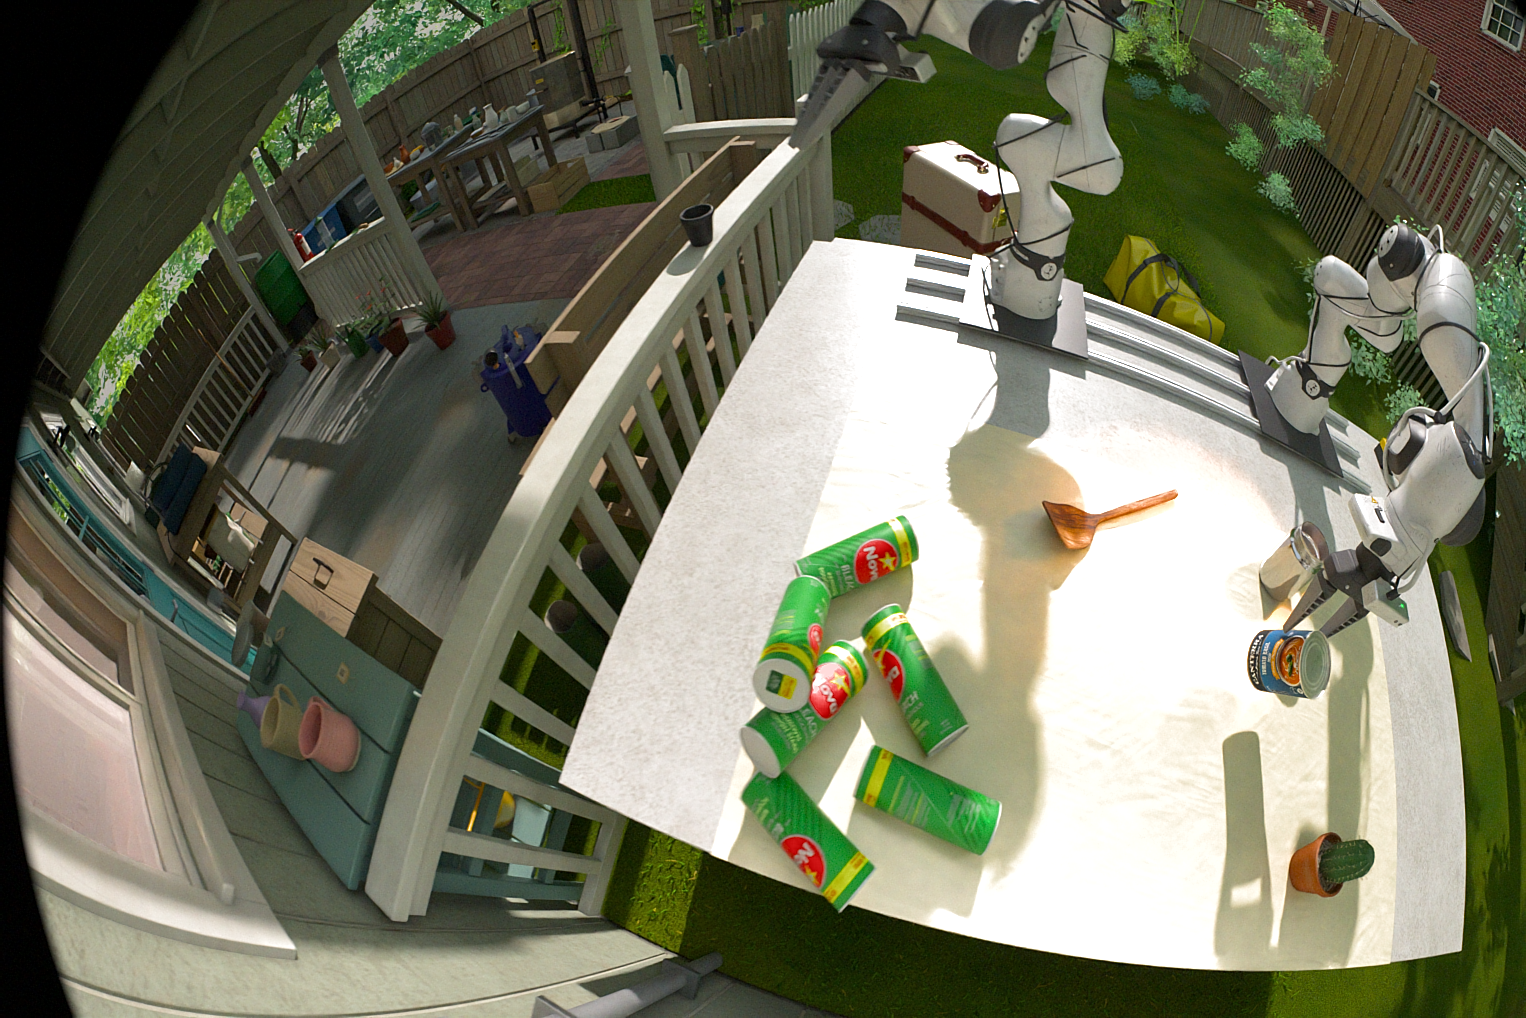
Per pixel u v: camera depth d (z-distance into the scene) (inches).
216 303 69.82
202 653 26.26
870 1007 46.50
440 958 20.49
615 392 33.93
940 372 37.66
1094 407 36.55
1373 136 65.85
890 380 37.26
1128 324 41.46
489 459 76.49
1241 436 36.23
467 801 32.37
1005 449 34.53
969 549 31.34
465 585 66.40
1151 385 38.01
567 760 26.38
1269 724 26.46
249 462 90.42
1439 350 13.00
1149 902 23.03
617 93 183.01
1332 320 27.10
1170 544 31.60
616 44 157.66
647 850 52.70
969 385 37.11
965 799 23.23
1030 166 29.04
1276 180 105.61
